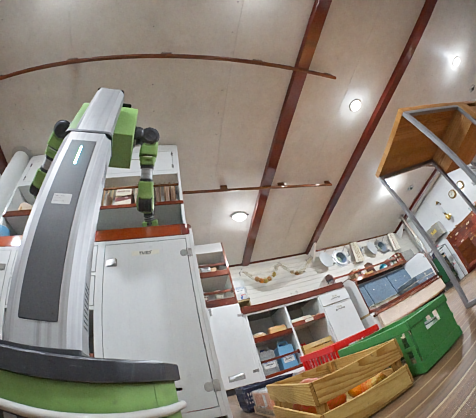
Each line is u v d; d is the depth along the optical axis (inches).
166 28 51.09
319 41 63.30
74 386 7.72
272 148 90.81
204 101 71.23
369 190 134.77
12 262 30.27
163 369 12.82
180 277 37.29
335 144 100.43
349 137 99.45
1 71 39.02
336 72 73.46
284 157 98.15
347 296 113.04
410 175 138.89
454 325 19.51
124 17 45.15
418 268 144.77
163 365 13.06
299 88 73.52
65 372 7.63
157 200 62.63
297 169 105.29
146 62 56.69
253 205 113.54
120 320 30.12
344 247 165.92
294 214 127.60
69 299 12.72
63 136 35.58
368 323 104.70
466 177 130.03
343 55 68.49
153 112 68.89
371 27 60.59
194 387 25.85
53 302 11.90
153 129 43.34
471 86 87.83
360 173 120.66
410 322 19.34
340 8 54.65
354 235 165.72
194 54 58.99
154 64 57.86
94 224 19.56
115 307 31.28
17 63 40.50
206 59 58.47
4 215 44.97
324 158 104.99
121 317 30.47
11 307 10.04
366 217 155.38
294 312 124.85
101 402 8.09
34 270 12.56
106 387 8.91
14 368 5.94
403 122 40.80
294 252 152.81
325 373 26.81
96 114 29.28
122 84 59.12
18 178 55.86
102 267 35.22
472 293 39.55
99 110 30.25
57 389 6.92
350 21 58.51
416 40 63.13
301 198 120.35
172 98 67.41
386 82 80.36
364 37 63.62
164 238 41.92
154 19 48.21
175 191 74.78
